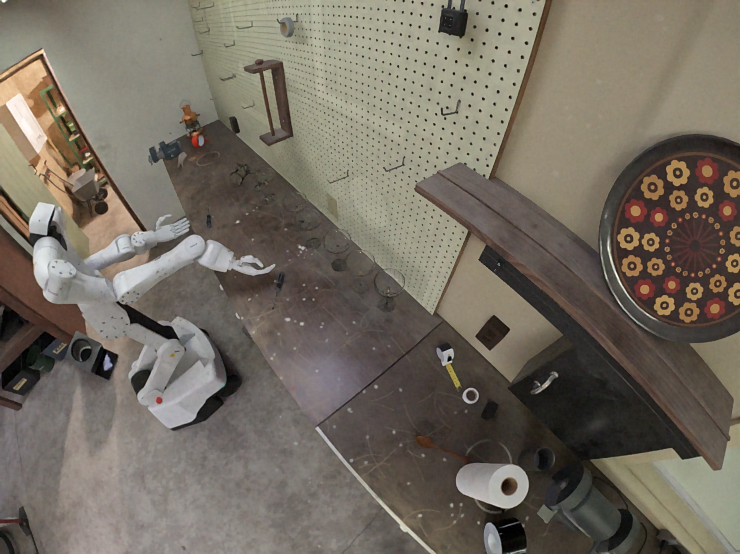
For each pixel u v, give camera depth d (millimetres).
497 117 444
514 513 680
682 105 209
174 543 1075
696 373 315
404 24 441
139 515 1122
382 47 520
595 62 273
